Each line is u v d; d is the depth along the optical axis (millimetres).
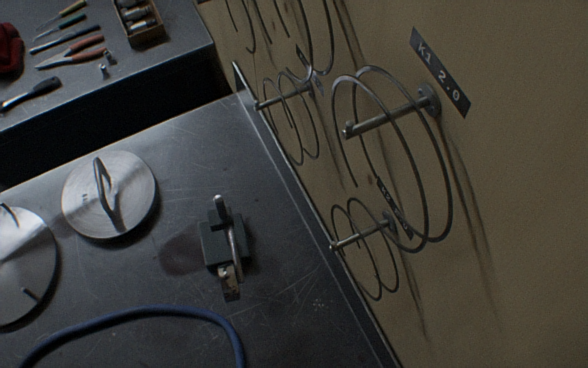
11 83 1217
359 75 503
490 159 389
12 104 1192
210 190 1097
